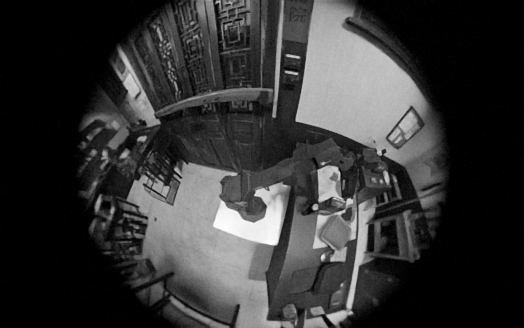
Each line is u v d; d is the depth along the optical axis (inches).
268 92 18.23
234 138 37.16
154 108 23.75
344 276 7.98
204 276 22.73
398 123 9.84
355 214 18.49
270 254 35.97
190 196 51.00
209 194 53.03
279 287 9.70
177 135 39.87
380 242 18.43
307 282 9.69
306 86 17.83
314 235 17.56
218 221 25.29
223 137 37.48
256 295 18.85
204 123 33.11
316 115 23.82
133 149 32.95
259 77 17.98
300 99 21.35
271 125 29.74
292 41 8.72
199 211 46.73
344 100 16.65
